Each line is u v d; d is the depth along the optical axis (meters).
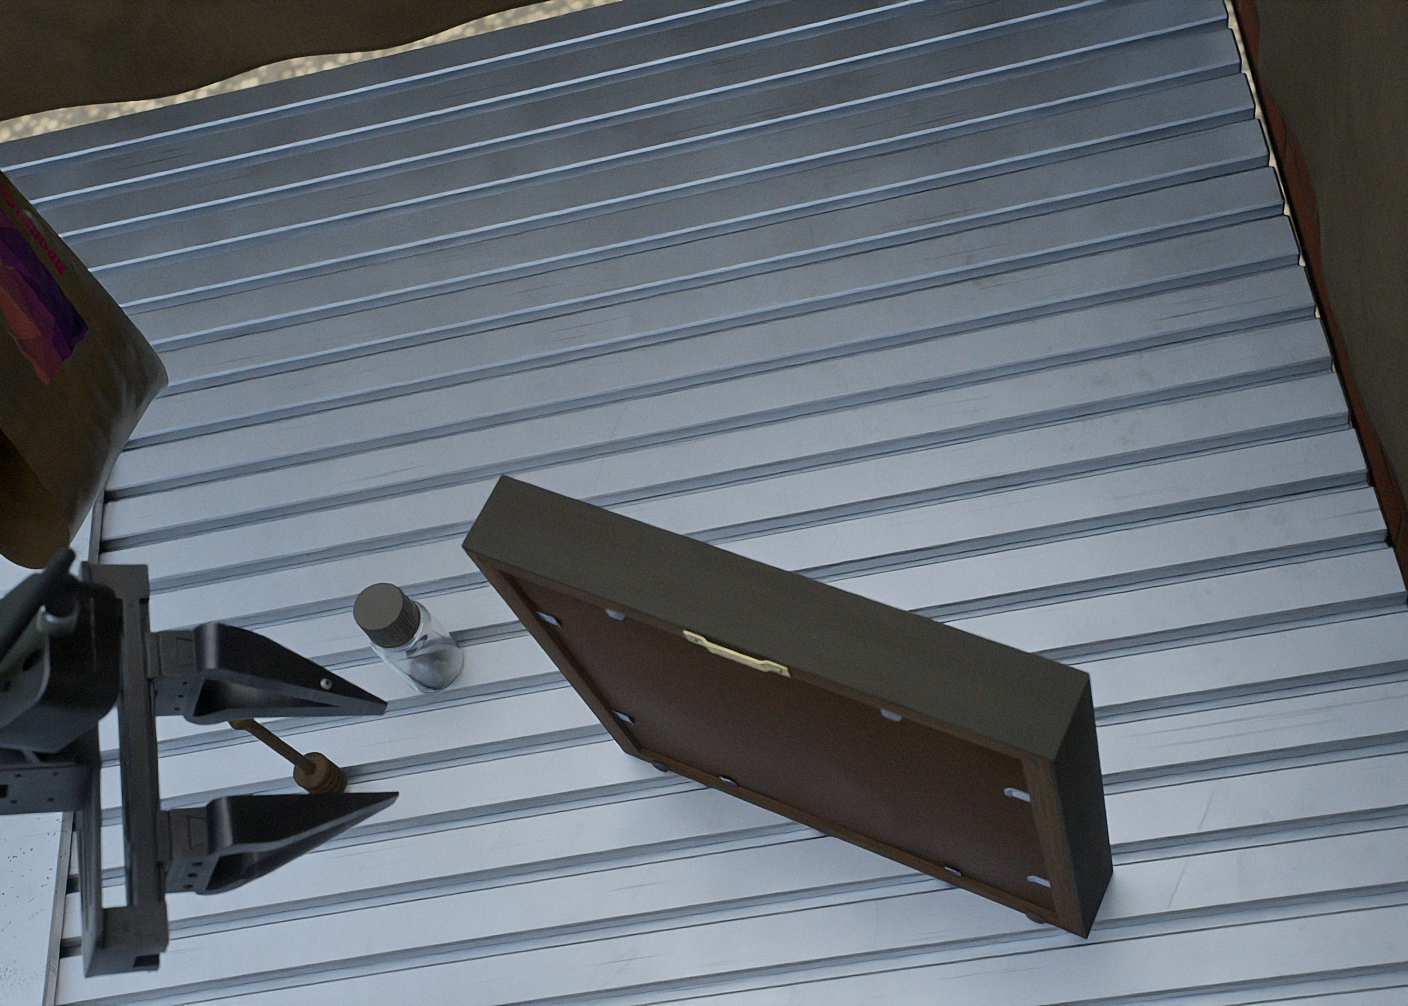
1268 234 0.986
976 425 0.974
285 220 1.163
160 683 0.665
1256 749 0.855
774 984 0.868
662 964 0.873
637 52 1.160
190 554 1.055
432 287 1.111
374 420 1.070
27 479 0.849
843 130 1.090
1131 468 0.940
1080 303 1.002
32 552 0.827
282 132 1.200
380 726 0.971
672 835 0.903
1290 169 1.909
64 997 0.940
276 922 0.933
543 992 0.881
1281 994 0.814
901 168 1.066
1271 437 0.942
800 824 0.893
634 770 0.924
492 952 0.909
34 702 0.548
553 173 1.132
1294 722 0.857
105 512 1.084
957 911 0.852
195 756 0.990
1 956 0.948
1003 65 1.084
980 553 0.950
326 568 1.028
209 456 1.086
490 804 0.935
